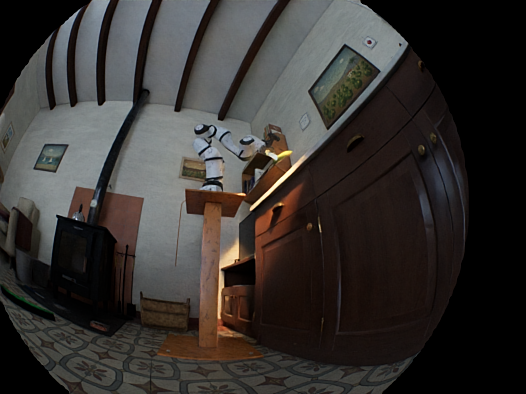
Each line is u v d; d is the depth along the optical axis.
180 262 1.864
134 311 1.349
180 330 1.247
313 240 0.723
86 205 1.717
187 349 0.782
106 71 1.819
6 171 1.136
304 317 0.646
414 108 0.237
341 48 0.911
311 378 0.353
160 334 1.055
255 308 1.047
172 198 2.107
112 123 2.231
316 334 0.541
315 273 0.666
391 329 0.240
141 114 2.442
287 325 0.736
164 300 1.580
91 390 0.119
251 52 1.724
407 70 0.181
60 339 0.310
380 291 0.353
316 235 0.711
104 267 1.263
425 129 0.214
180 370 0.500
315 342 0.525
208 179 1.300
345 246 0.552
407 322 0.193
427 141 0.218
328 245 0.634
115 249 1.676
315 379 0.335
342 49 0.910
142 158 2.177
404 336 0.167
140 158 2.168
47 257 1.292
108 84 2.063
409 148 0.303
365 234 0.475
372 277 0.403
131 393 0.218
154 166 2.187
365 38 0.568
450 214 0.140
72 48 1.002
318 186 0.743
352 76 0.914
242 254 1.944
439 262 0.153
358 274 0.464
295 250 0.828
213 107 2.751
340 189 0.616
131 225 1.830
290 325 0.715
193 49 1.686
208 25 1.434
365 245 0.466
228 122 2.875
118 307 1.295
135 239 1.791
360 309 0.402
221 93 2.501
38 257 1.218
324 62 1.220
